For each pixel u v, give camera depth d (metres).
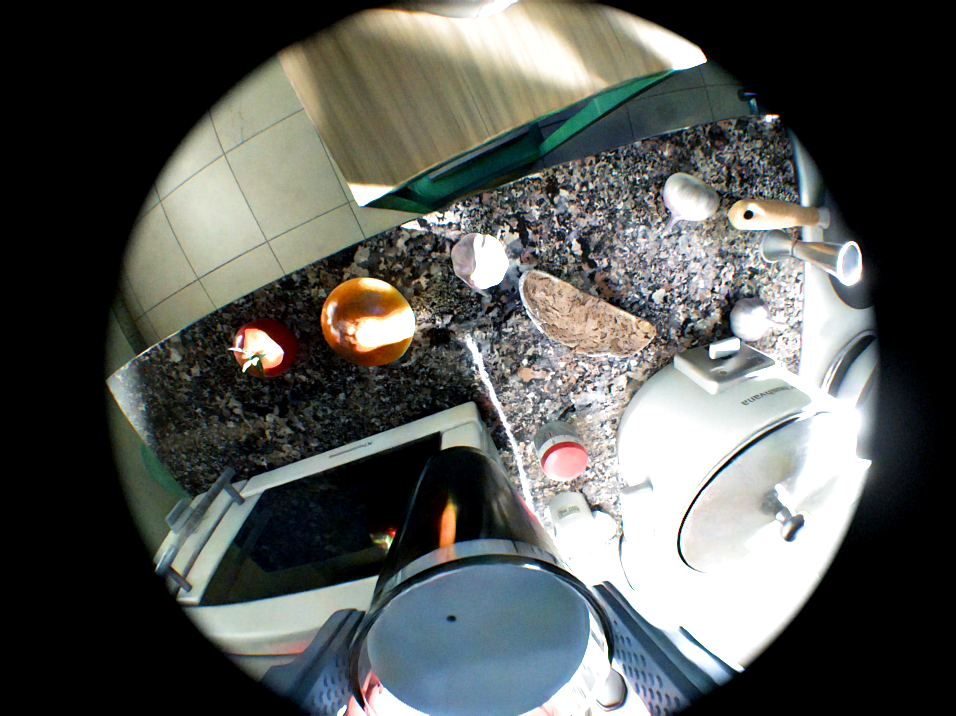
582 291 0.388
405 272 0.367
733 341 0.353
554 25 0.278
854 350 0.452
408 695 0.090
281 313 0.373
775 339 0.443
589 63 0.297
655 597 0.499
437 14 0.264
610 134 1.056
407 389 0.428
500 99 0.308
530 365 0.428
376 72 0.287
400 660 0.090
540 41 0.286
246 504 0.384
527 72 0.298
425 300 0.382
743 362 0.344
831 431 0.284
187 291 1.146
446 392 0.435
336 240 1.133
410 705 0.089
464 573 0.092
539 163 1.083
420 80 0.294
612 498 0.545
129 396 0.396
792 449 0.284
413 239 0.353
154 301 1.143
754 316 0.383
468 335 0.404
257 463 0.459
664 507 0.339
